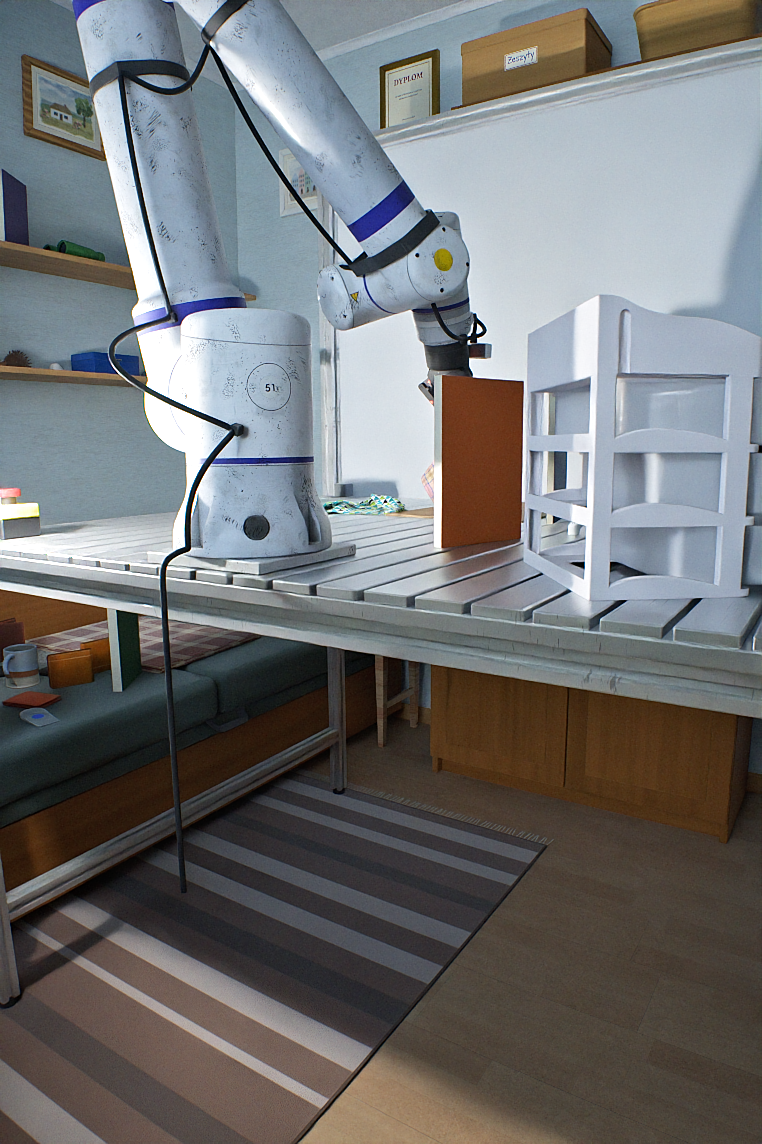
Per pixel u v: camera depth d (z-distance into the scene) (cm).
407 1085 120.8
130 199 95.4
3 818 151.8
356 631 78.0
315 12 241.1
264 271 297.8
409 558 95.3
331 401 207.0
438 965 149.8
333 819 210.9
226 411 85.4
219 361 84.6
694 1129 110.6
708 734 191.4
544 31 200.3
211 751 203.2
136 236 96.8
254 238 298.1
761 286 149.8
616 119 159.8
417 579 80.5
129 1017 135.0
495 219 178.2
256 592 82.3
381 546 106.8
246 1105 116.1
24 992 140.7
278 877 181.9
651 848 194.0
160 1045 128.4
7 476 229.7
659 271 160.1
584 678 64.4
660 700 61.1
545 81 202.4
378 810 216.0
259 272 299.2
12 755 152.0
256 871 184.6
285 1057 126.1
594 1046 128.3
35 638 233.2
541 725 216.9
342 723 223.8
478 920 164.4
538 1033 131.8
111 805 176.1
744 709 57.6
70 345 243.9
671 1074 121.5
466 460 105.3
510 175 174.5
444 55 243.7
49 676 189.3
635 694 62.2
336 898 173.2
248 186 296.0
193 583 87.6
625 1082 120.2
